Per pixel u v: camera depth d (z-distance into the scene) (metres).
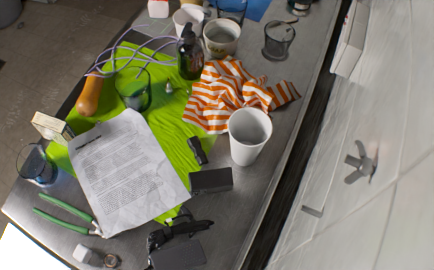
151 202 0.753
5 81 1.928
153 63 0.921
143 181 0.773
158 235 0.685
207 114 0.831
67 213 0.732
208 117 0.832
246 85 0.808
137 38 0.966
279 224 0.785
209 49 0.916
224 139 0.827
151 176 0.779
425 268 0.109
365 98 0.382
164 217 0.740
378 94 0.321
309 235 0.391
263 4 1.045
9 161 1.680
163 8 0.974
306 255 0.354
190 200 0.759
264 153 0.814
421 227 0.130
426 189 0.141
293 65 0.934
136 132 0.827
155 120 0.843
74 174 0.773
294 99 0.879
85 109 0.798
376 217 0.200
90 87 0.823
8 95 1.878
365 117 0.348
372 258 0.175
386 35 0.362
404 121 0.213
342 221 0.278
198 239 0.689
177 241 0.717
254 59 0.938
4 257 0.752
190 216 0.722
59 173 0.774
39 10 2.240
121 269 0.683
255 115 0.723
